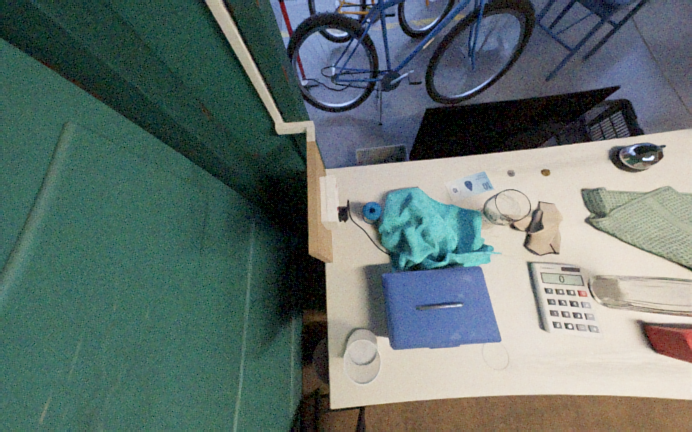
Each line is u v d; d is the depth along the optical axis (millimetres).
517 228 603
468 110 1142
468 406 1250
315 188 428
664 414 1255
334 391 499
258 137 642
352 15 2196
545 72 1938
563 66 1803
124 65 365
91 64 346
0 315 274
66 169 328
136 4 358
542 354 516
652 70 1898
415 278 488
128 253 386
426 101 1884
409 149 1747
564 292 537
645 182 635
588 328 515
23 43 327
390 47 2070
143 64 395
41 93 330
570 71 1931
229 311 654
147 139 454
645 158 611
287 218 1112
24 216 301
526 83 1911
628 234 576
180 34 391
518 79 1926
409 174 657
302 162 789
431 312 467
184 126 463
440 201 630
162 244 445
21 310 285
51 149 328
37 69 332
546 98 1117
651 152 607
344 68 1534
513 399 1260
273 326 915
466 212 593
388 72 1492
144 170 426
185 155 553
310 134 559
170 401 448
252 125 595
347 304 551
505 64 1587
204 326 555
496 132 1339
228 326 646
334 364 513
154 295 423
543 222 579
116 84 374
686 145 664
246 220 793
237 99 514
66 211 322
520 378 503
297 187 982
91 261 341
